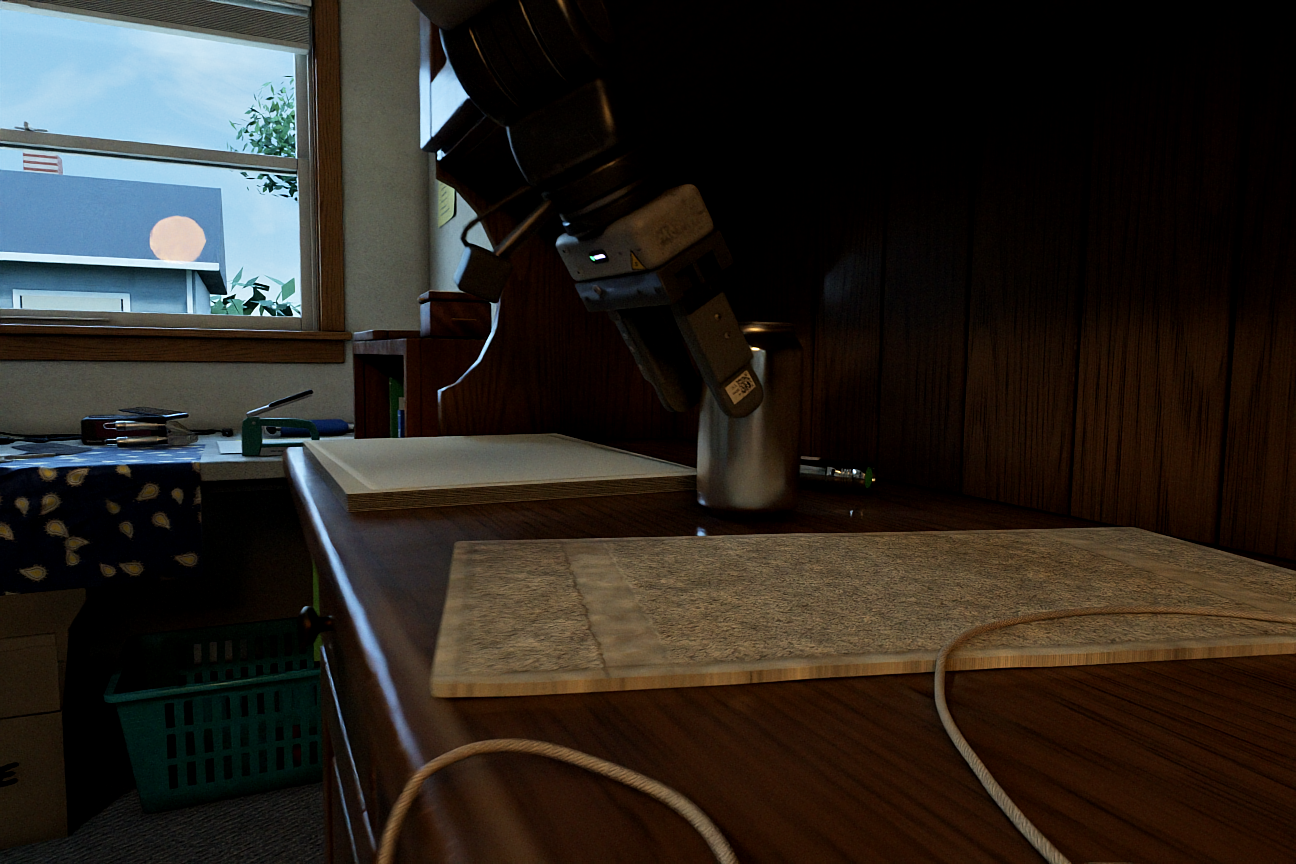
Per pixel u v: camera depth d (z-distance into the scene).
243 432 1.801
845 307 0.759
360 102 2.491
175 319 2.381
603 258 0.480
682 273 0.467
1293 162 0.433
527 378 0.983
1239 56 0.455
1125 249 0.517
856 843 0.179
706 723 0.237
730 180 0.931
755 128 0.769
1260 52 0.446
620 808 0.192
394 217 2.559
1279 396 0.442
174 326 2.381
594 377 1.017
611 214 0.458
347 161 2.490
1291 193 0.434
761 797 0.198
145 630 2.377
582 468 0.677
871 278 0.727
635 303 0.485
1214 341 0.471
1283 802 0.199
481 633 0.298
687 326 0.476
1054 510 0.568
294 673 1.828
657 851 0.176
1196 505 0.482
